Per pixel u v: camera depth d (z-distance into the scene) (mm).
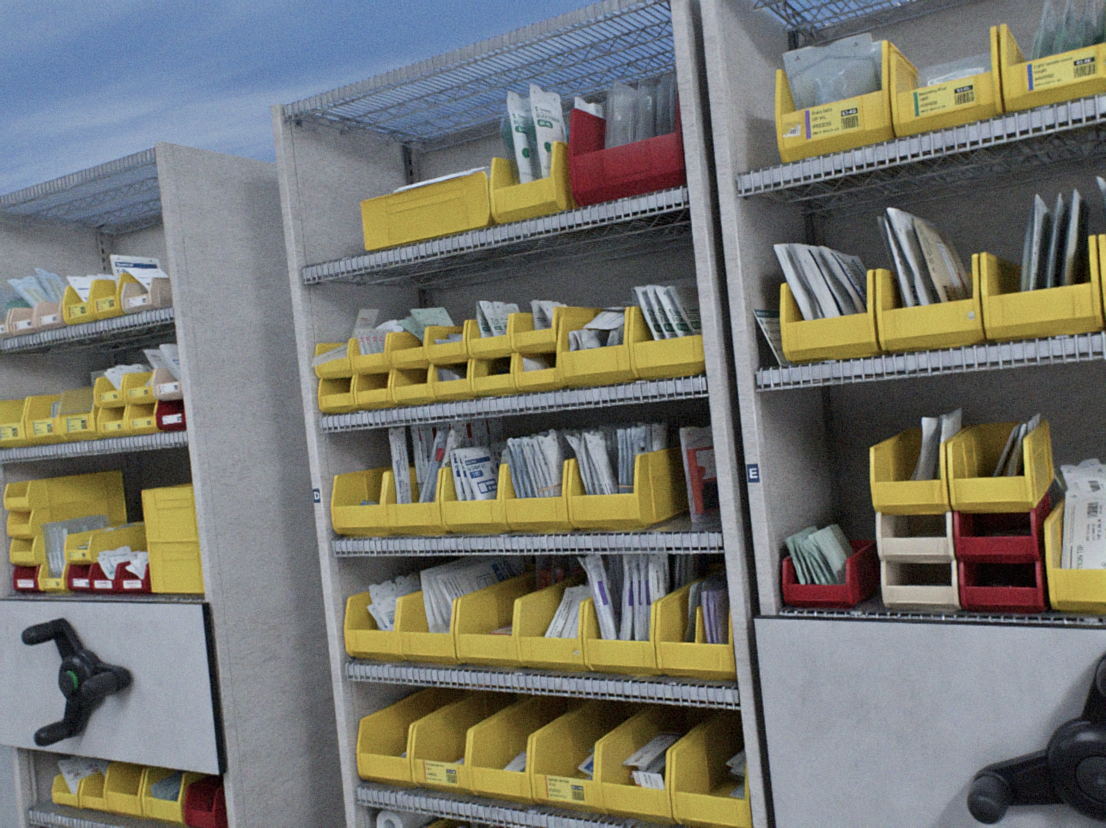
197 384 2287
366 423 2175
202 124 3538
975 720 1429
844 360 1541
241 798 2304
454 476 1960
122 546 2633
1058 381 1782
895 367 1486
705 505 1763
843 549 1668
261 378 2448
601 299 2232
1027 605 1425
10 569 2722
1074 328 1383
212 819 2384
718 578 1814
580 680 1805
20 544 2733
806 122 1550
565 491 1803
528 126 1850
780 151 1572
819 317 1628
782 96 1583
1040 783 1361
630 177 1702
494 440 2144
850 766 1524
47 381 2862
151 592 2450
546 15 2851
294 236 2080
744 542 1651
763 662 1583
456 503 1935
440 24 2838
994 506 1445
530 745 1895
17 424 2638
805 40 1968
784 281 1807
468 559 2217
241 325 2409
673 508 1857
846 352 1543
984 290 1424
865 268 1936
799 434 1811
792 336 1574
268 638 2404
